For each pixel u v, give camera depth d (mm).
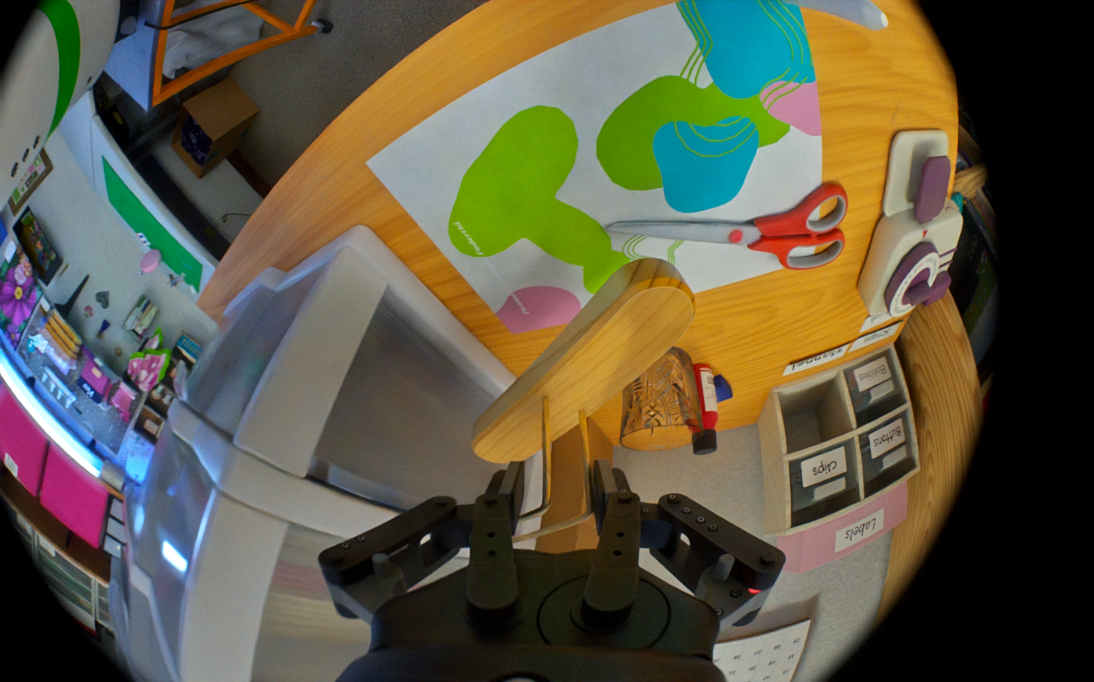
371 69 944
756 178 148
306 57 915
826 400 277
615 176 180
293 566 156
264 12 617
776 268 188
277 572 141
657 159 164
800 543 158
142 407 712
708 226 178
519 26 128
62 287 474
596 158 175
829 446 203
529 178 196
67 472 238
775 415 289
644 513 89
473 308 308
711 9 90
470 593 51
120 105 567
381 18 796
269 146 1250
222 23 620
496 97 161
